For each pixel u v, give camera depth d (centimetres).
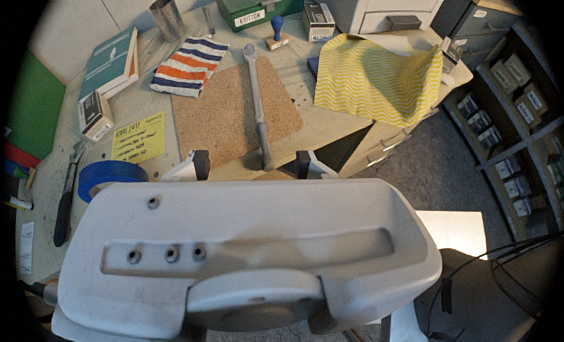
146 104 37.8
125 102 38.3
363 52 40.0
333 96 37.8
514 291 17.7
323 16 40.6
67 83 43.9
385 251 8.3
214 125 35.3
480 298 23.3
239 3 40.6
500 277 21.4
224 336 83.8
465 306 25.8
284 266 7.4
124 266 6.2
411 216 9.2
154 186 9.3
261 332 85.1
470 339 23.7
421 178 112.5
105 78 36.0
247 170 32.8
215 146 33.9
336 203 10.0
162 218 7.9
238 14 41.2
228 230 8.0
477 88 120.8
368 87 39.2
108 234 6.8
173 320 5.1
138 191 8.8
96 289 5.0
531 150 69.3
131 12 41.9
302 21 47.4
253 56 39.4
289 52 42.7
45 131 32.4
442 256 38.2
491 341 19.2
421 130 124.7
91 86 35.5
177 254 6.8
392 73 40.0
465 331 24.7
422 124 126.5
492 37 58.4
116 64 37.5
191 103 37.2
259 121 33.2
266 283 5.3
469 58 69.7
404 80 36.6
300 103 37.6
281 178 60.7
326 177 12.8
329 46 42.4
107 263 6.1
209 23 47.5
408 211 9.5
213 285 5.3
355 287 5.8
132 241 6.9
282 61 41.6
